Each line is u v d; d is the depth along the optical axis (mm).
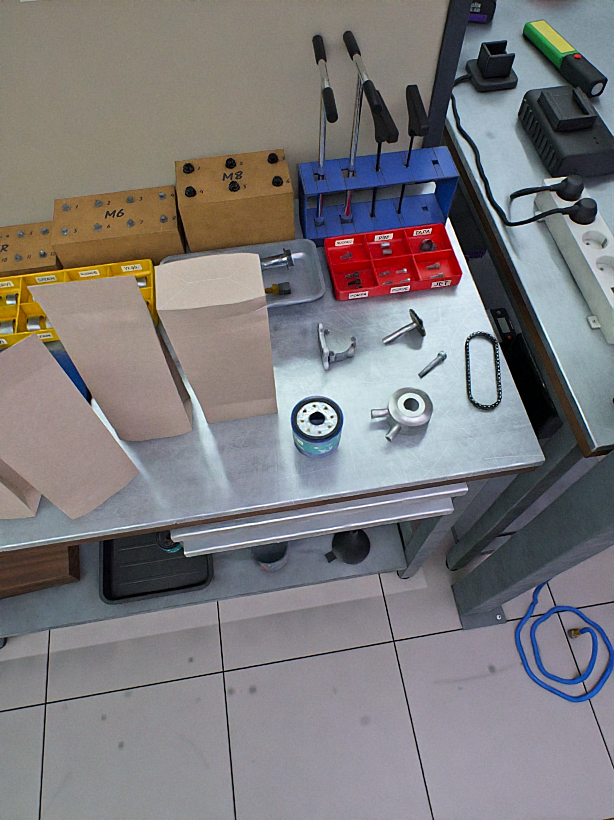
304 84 806
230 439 745
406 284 841
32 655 1434
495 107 1045
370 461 727
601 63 1107
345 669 1408
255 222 848
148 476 721
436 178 823
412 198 930
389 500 790
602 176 951
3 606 1329
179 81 773
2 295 864
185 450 738
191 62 754
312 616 1470
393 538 1394
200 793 1288
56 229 838
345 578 1366
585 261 809
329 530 865
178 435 749
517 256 867
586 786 1285
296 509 786
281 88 806
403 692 1382
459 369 793
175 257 869
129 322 571
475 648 1427
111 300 543
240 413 746
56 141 821
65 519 695
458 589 1446
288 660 1422
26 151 827
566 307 818
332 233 894
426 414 724
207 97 800
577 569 1519
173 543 1328
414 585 1504
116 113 799
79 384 768
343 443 740
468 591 1365
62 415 571
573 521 815
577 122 918
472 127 1018
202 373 619
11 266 858
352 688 1388
